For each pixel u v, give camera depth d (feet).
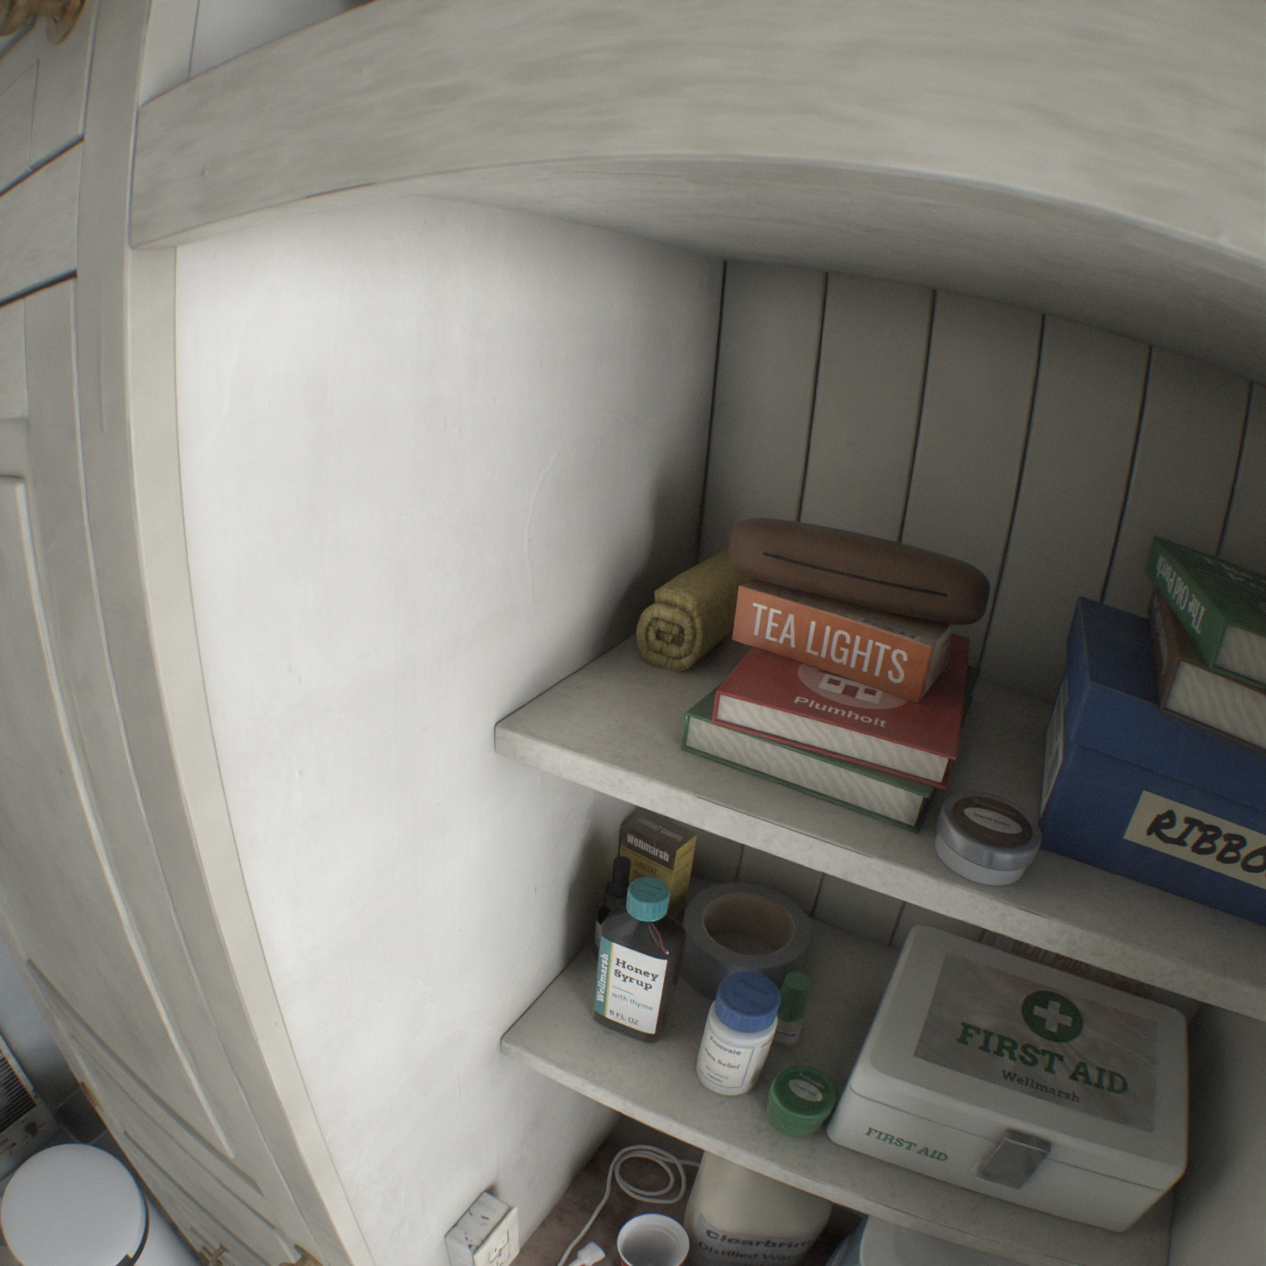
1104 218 0.265
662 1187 3.124
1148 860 1.180
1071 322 1.428
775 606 1.520
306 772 1.134
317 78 0.414
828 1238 2.881
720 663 1.860
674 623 1.763
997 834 1.198
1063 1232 1.452
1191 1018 1.903
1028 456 1.628
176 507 0.767
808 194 0.740
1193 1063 1.767
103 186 0.563
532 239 1.157
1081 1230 1.447
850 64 0.280
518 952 1.956
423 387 1.085
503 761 1.625
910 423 1.744
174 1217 3.429
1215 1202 1.249
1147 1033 1.644
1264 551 1.382
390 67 0.388
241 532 0.897
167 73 0.505
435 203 0.948
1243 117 0.192
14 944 2.252
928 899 1.231
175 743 0.867
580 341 1.383
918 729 1.333
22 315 0.726
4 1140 4.366
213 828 0.957
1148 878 1.191
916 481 1.800
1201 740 1.046
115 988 1.560
